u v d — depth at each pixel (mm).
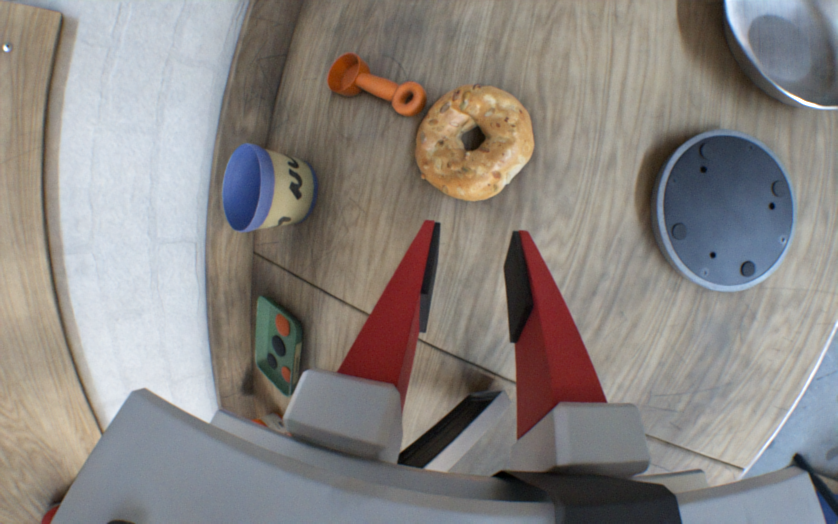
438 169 188
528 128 159
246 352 413
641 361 150
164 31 186
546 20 151
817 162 67
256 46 264
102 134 180
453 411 208
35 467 138
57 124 139
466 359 224
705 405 123
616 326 160
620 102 139
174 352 320
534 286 63
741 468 102
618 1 120
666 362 140
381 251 256
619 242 154
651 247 143
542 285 63
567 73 153
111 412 243
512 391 205
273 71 299
